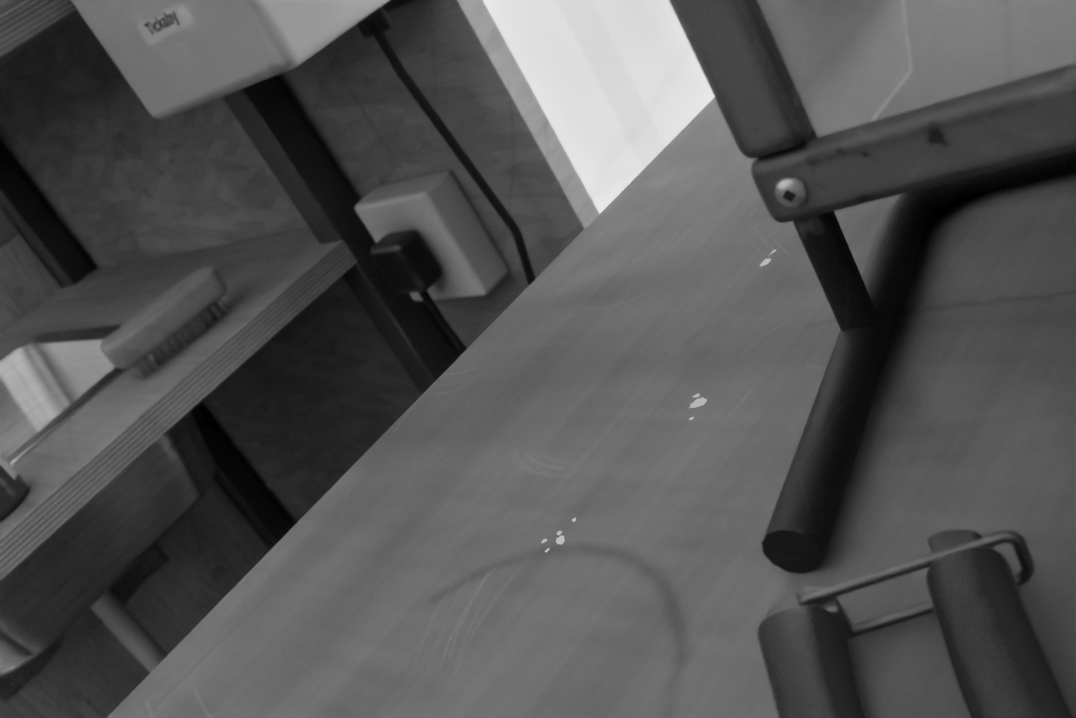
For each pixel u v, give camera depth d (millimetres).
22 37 680
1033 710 156
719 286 342
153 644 1013
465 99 704
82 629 1284
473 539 295
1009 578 181
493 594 271
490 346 389
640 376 321
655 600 240
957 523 215
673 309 345
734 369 300
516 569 275
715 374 302
